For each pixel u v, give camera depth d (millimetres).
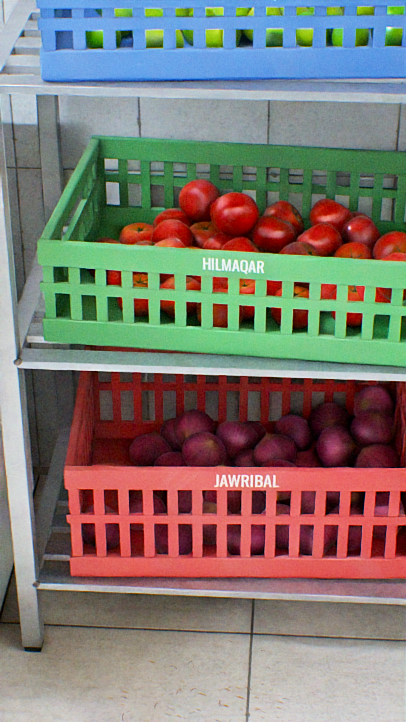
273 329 1956
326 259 1817
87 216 2125
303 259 1818
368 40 1751
